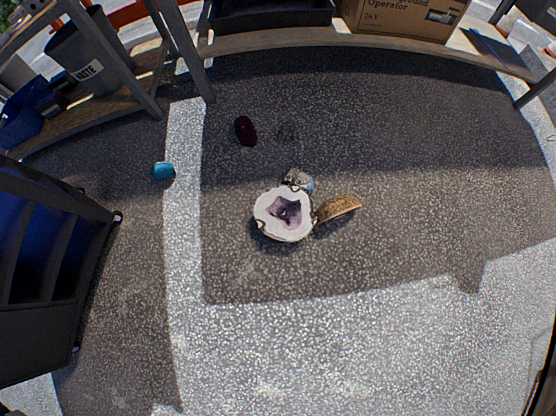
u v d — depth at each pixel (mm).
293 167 663
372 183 636
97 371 527
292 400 496
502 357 448
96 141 758
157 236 636
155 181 684
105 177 707
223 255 611
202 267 606
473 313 509
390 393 476
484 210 588
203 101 754
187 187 669
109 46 401
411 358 499
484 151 642
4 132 557
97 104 662
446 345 495
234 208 643
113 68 460
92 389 507
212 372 528
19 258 418
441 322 517
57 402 479
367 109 704
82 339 558
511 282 514
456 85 729
